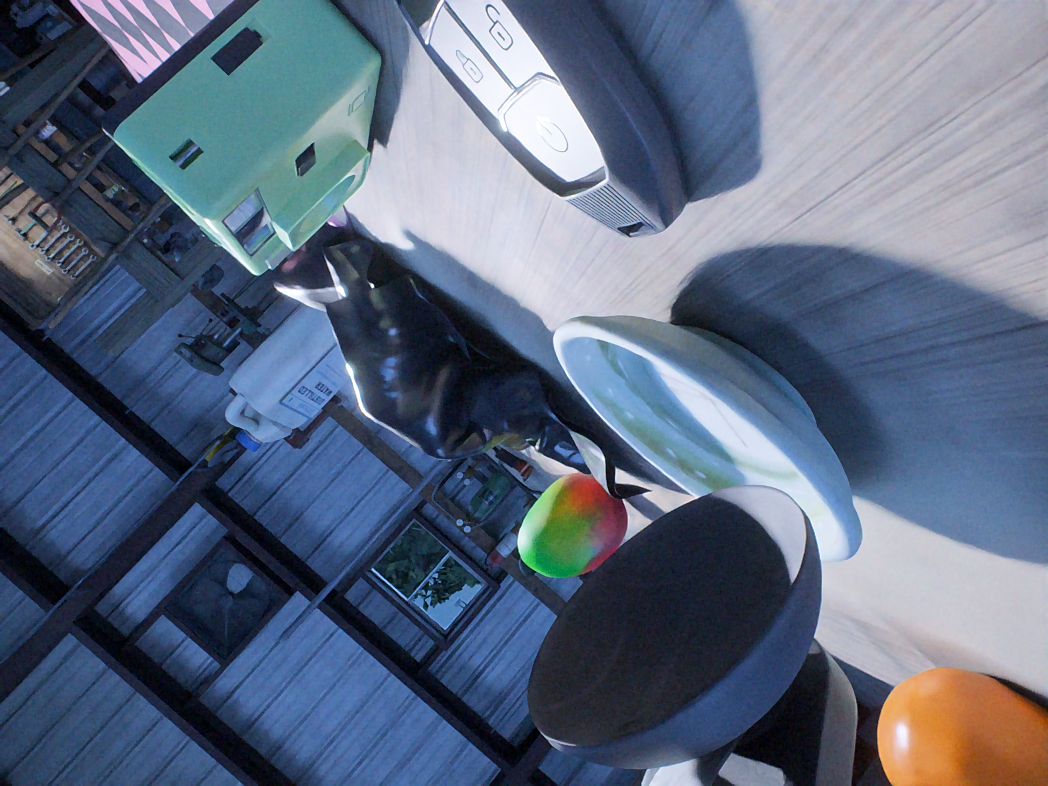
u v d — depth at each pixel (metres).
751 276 0.130
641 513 0.500
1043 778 0.184
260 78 0.156
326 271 0.428
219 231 0.171
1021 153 0.072
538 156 0.129
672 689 0.077
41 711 5.137
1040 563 0.137
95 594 5.093
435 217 0.253
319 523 5.525
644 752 0.058
